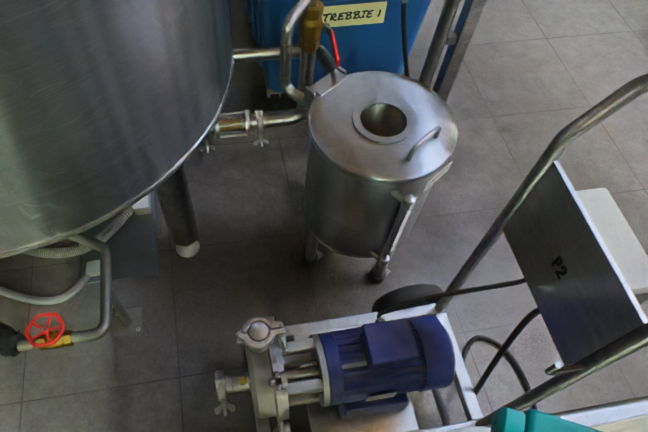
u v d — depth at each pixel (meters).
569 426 0.249
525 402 0.951
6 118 0.746
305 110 1.398
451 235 1.624
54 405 1.312
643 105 1.960
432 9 2.208
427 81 1.514
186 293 1.485
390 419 1.166
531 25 2.180
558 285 0.822
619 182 1.762
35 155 0.824
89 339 1.162
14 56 0.684
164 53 0.883
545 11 2.234
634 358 1.440
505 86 1.982
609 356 0.718
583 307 0.770
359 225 1.175
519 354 1.433
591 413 0.509
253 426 1.306
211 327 1.436
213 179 1.698
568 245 0.785
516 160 1.794
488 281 1.546
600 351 0.737
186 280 1.506
